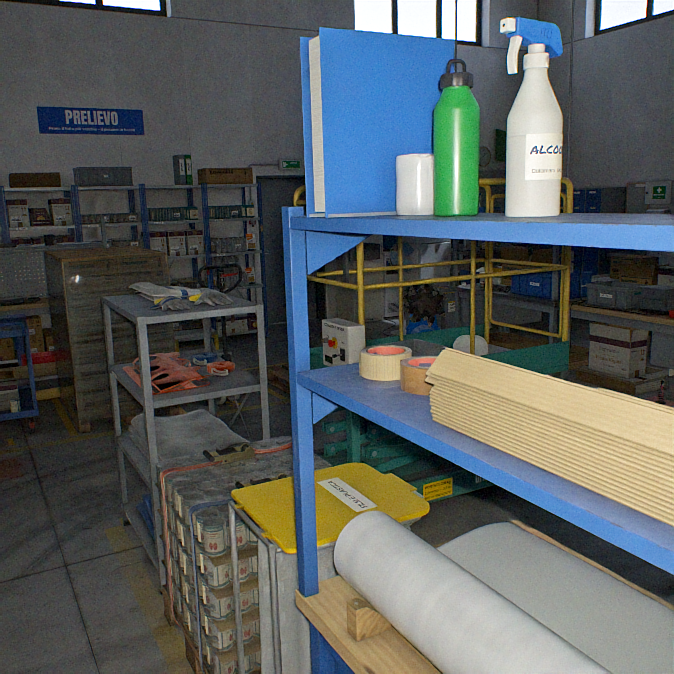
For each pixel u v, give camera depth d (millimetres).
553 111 928
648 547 715
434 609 1209
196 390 3211
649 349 7414
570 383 885
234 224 9310
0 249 6195
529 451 921
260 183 8737
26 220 7562
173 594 2859
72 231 8331
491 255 4642
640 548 724
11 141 7897
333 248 1441
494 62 10922
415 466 3995
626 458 781
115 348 5539
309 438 1491
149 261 5558
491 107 11033
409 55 1262
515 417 935
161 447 3346
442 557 1332
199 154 8938
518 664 1044
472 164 1076
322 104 1196
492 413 977
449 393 1061
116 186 7924
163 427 3619
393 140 1274
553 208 954
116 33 8243
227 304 3277
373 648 1371
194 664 2654
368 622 1399
